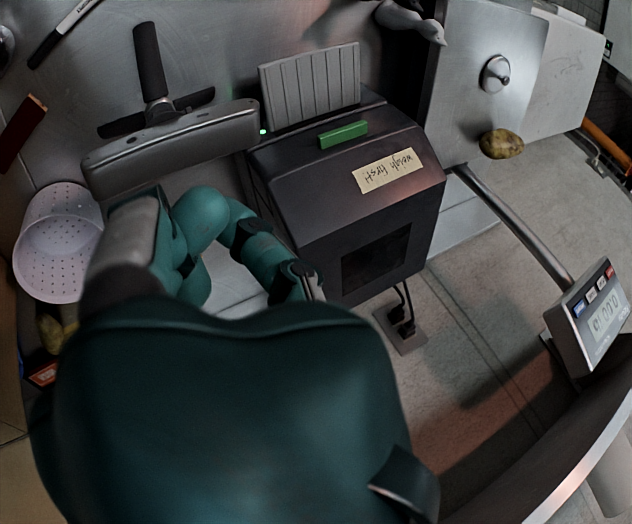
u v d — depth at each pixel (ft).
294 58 1.112
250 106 0.874
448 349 2.360
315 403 0.179
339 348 0.201
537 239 1.847
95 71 0.928
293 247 1.220
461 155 2.023
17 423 0.815
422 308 2.543
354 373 0.194
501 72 1.548
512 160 3.582
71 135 1.055
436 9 1.187
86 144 1.129
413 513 0.181
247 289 2.430
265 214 1.448
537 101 2.720
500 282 2.661
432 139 1.783
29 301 1.440
